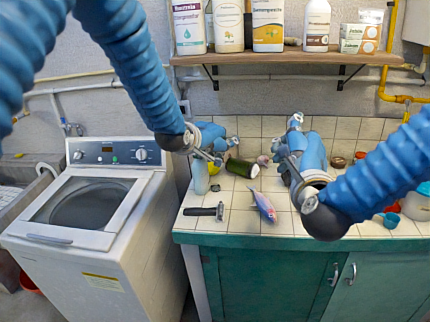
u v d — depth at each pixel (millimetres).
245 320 1189
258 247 833
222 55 719
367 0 797
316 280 935
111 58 369
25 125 1323
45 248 783
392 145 300
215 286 1030
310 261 876
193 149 655
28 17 177
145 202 959
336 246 785
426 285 886
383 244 755
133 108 1177
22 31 172
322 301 1001
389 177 298
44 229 831
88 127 1271
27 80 195
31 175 1348
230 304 1115
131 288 827
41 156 1375
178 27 720
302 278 937
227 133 1169
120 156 1171
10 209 996
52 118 1271
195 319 1408
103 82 1123
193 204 964
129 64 378
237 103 1097
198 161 938
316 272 907
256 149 1193
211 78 944
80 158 1205
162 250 1105
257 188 1020
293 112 1081
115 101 1169
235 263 936
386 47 840
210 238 841
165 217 1143
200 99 1110
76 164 1218
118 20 307
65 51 1059
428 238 719
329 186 370
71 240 776
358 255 819
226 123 1143
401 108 989
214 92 1084
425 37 685
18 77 184
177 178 1369
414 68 845
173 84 1038
